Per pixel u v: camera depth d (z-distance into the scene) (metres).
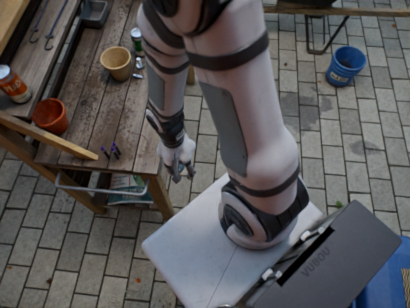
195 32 0.261
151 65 0.432
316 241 0.750
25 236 1.904
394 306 0.885
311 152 2.159
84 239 1.893
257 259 0.544
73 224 1.936
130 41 1.409
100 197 1.734
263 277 0.528
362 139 2.208
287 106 2.338
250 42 0.265
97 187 1.761
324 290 0.442
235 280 0.529
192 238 0.561
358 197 2.010
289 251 0.627
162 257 0.547
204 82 0.315
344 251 0.466
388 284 0.912
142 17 0.345
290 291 0.442
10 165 2.124
